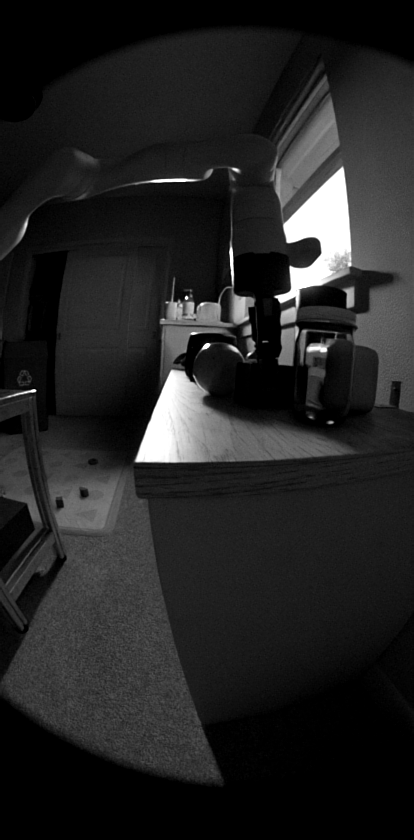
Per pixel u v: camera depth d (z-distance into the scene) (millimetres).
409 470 183
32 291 2602
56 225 2081
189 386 513
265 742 197
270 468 148
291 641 201
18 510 514
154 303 2693
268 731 224
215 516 149
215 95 925
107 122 1011
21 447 1491
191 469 136
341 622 216
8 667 196
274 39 412
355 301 508
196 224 2577
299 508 163
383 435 214
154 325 2740
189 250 2626
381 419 289
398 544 208
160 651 418
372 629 248
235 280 300
